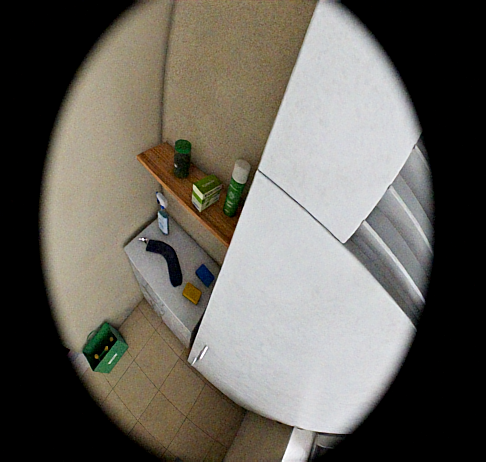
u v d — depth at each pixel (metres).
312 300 0.118
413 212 0.138
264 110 0.486
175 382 1.151
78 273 0.602
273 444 0.628
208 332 0.321
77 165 0.431
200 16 0.414
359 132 0.057
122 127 0.563
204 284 0.931
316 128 0.068
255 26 0.366
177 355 1.296
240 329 0.219
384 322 0.086
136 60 0.454
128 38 0.369
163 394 1.052
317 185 0.080
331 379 0.159
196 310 0.833
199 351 0.534
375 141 0.054
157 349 1.255
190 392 1.145
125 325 1.245
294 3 0.280
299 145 0.077
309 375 0.182
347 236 0.082
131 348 1.159
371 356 0.106
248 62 0.435
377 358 0.102
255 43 0.394
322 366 0.155
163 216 0.952
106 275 0.835
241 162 0.530
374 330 0.094
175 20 0.456
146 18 0.373
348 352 0.121
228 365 0.390
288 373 0.212
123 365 1.043
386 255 0.072
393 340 0.085
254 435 0.828
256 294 0.156
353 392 0.149
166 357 1.247
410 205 0.138
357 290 0.091
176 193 0.616
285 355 0.186
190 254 1.012
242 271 0.151
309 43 0.052
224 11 0.376
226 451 0.905
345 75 0.050
